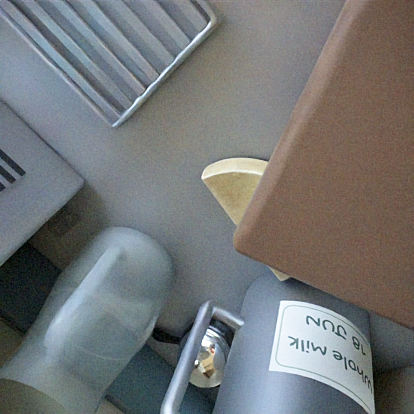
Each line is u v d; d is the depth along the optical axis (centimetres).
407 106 14.1
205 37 29.6
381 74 13.7
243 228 19.7
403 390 42.4
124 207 43.1
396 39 13.0
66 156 41.4
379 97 14.2
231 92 32.2
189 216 41.1
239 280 44.1
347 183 16.4
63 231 47.9
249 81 31.3
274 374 30.6
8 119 38.9
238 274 43.7
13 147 37.8
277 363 31.3
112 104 35.8
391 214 16.6
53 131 40.0
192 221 41.3
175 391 30.7
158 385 54.8
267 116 32.5
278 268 20.2
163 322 52.8
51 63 33.3
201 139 35.5
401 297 18.9
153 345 56.6
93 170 41.4
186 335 47.6
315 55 28.8
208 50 30.9
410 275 18.0
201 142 35.7
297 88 30.5
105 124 37.7
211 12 27.2
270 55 29.8
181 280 47.0
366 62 13.7
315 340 32.7
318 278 19.7
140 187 40.8
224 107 33.1
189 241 43.1
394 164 15.4
